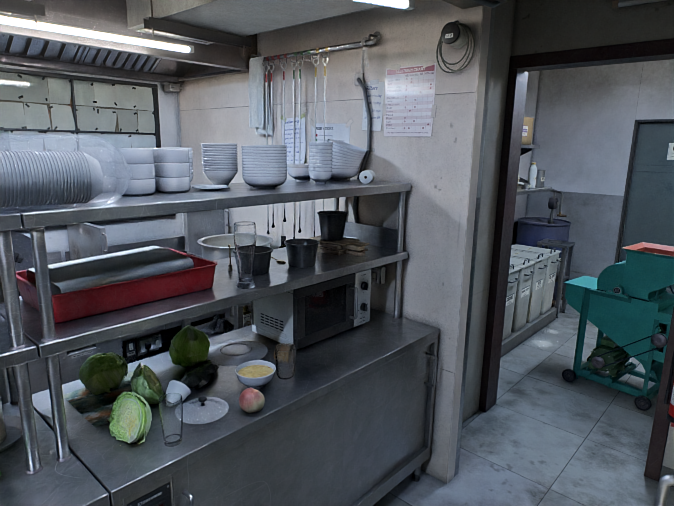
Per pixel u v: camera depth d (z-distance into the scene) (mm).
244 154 1902
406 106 2380
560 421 3165
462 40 2108
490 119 2741
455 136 2229
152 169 1621
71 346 1320
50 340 1288
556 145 5677
